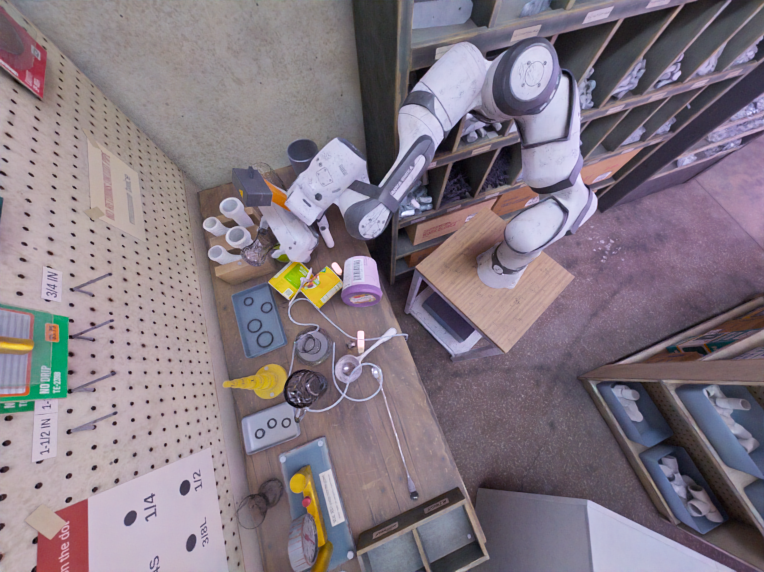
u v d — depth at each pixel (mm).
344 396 626
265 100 705
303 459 572
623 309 1656
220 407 578
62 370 261
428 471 575
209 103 663
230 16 538
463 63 426
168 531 352
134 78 569
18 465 242
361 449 589
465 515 542
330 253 754
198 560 379
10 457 239
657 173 1595
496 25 490
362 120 866
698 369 992
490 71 441
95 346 348
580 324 1623
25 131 357
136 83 577
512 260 749
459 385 1501
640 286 1709
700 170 1857
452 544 526
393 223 1000
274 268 720
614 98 862
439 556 520
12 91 359
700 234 1843
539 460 1377
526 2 538
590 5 515
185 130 699
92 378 330
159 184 620
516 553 900
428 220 1169
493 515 1115
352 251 757
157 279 503
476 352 1078
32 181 344
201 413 490
